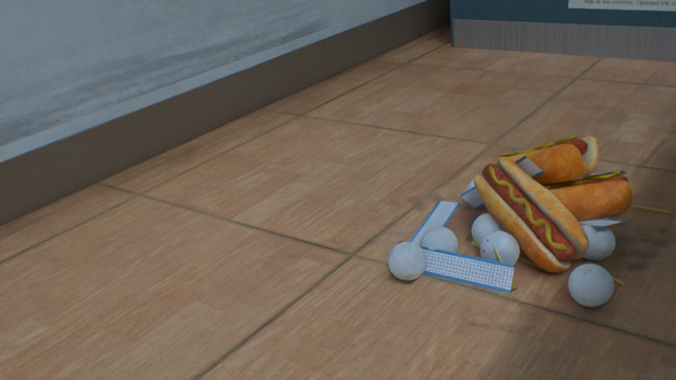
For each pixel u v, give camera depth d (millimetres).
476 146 1130
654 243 806
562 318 693
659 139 1086
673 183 942
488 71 1523
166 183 1109
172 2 1207
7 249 947
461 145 1140
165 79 1224
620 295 719
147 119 1198
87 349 719
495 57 1625
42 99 1044
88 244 938
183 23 1235
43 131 1054
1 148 1006
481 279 758
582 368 623
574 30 1556
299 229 921
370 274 802
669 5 1425
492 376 624
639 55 1494
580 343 655
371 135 1223
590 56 1557
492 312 713
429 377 631
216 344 706
